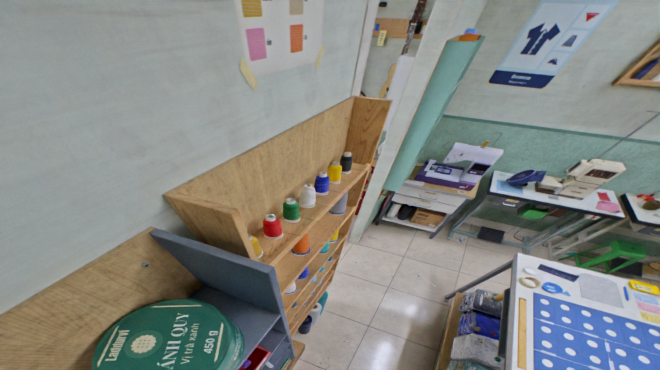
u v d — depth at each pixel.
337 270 2.245
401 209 2.651
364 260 2.336
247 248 0.288
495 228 2.659
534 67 1.507
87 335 0.251
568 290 1.196
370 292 2.081
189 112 0.225
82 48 0.146
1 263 0.167
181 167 0.249
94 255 0.220
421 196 2.084
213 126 0.255
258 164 0.344
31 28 0.127
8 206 0.155
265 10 0.234
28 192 0.160
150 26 0.168
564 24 1.326
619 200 1.964
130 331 0.258
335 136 0.526
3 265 0.169
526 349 0.985
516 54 1.489
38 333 0.207
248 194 0.363
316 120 0.419
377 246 2.471
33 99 0.141
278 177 0.411
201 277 0.340
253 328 0.337
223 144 0.280
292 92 0.336
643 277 2.232
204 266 0.277
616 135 1.634
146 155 0.212
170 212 0.267
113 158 0.192
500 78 1.609
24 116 0.141
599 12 1.252
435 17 0.920
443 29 0.939
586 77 1.462
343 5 0.330
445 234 2.611
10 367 0.202
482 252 2.430
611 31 1.289
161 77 0.190
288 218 0.456
